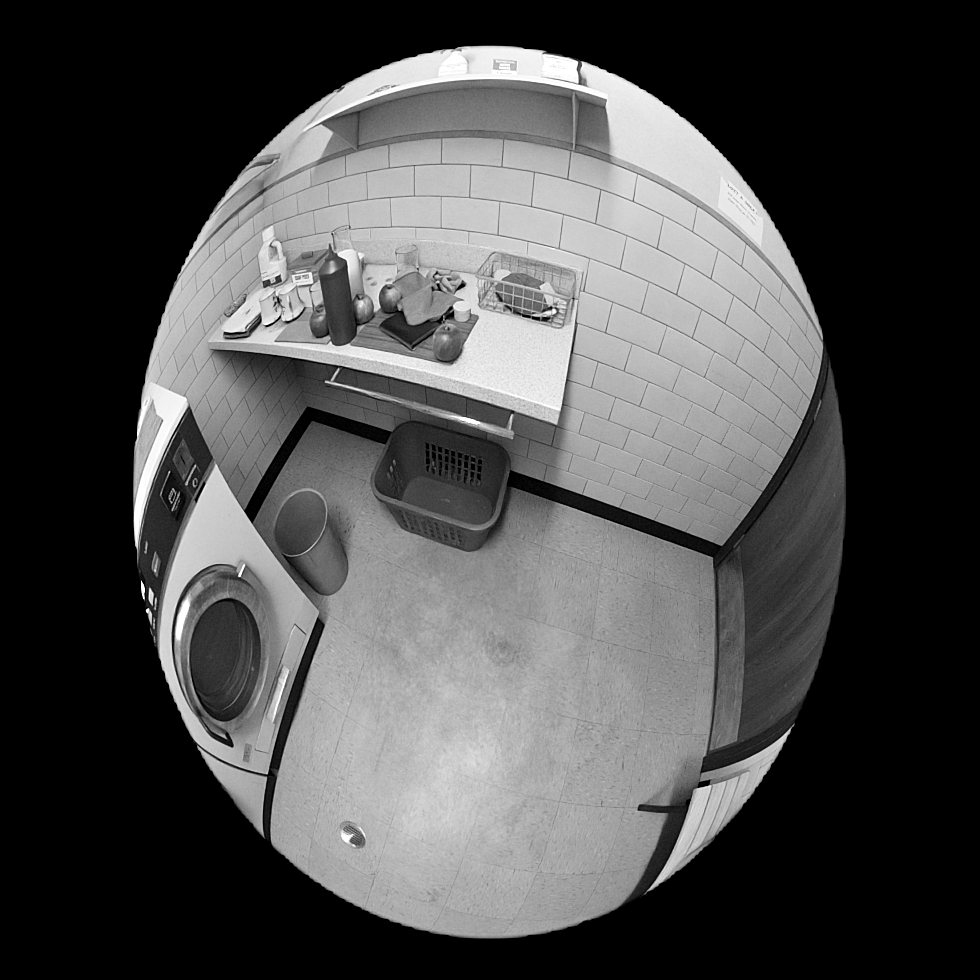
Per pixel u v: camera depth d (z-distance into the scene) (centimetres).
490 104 60.0
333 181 84.9
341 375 155.8
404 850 84.0
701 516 140.4
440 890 74.1
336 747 103.5
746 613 110.9
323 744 102.9
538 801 99.3
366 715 112.5
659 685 122.5
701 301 80.8
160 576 36.6
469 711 117.5
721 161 39.2
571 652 131.2
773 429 93.8
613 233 79.5
